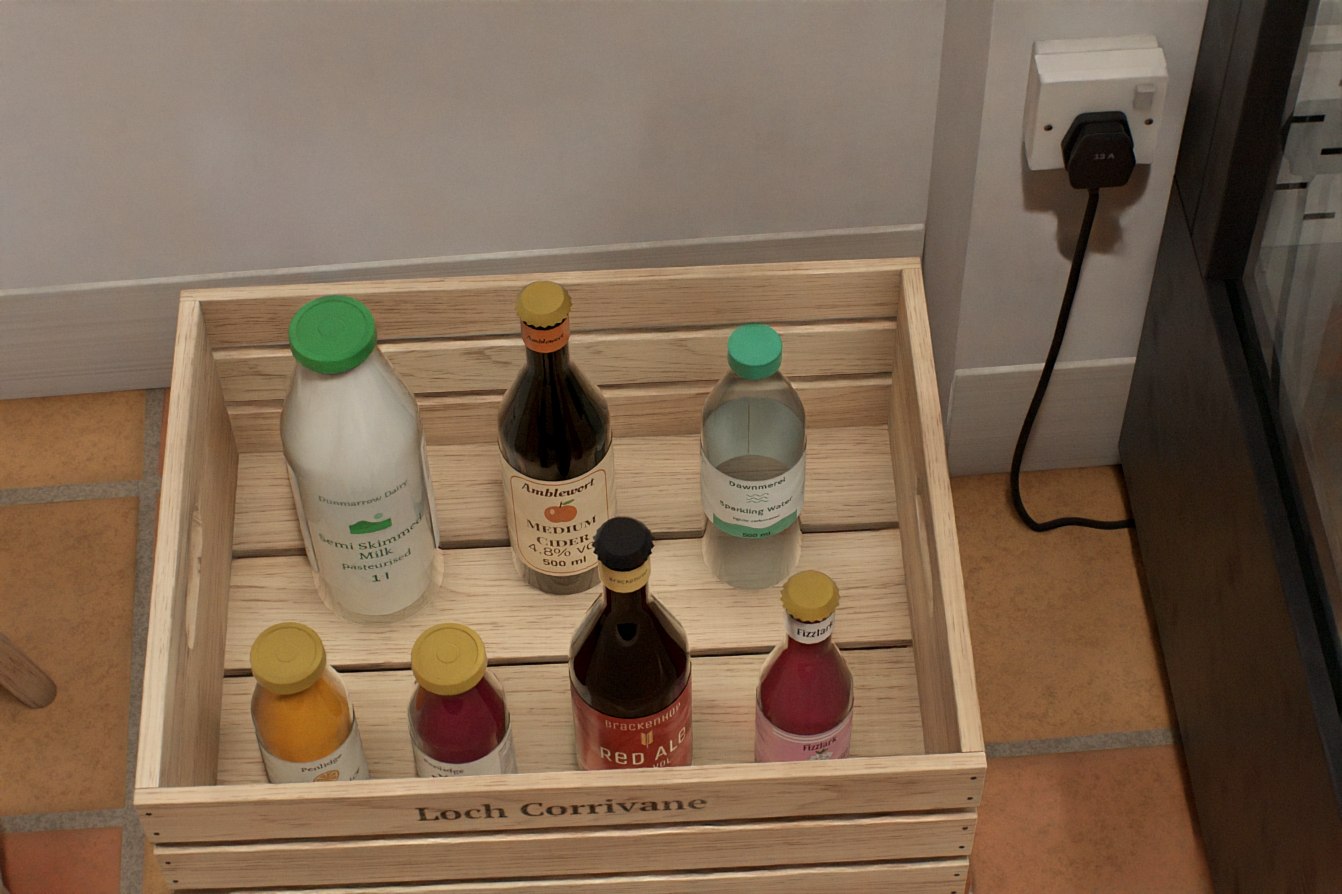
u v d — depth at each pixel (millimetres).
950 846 1421
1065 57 1642
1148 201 1792
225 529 1611
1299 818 1513
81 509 2035
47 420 2090
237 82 1836
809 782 1353
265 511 1654
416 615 1604
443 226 1982
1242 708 1636
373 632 1597
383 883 1441
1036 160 1687
